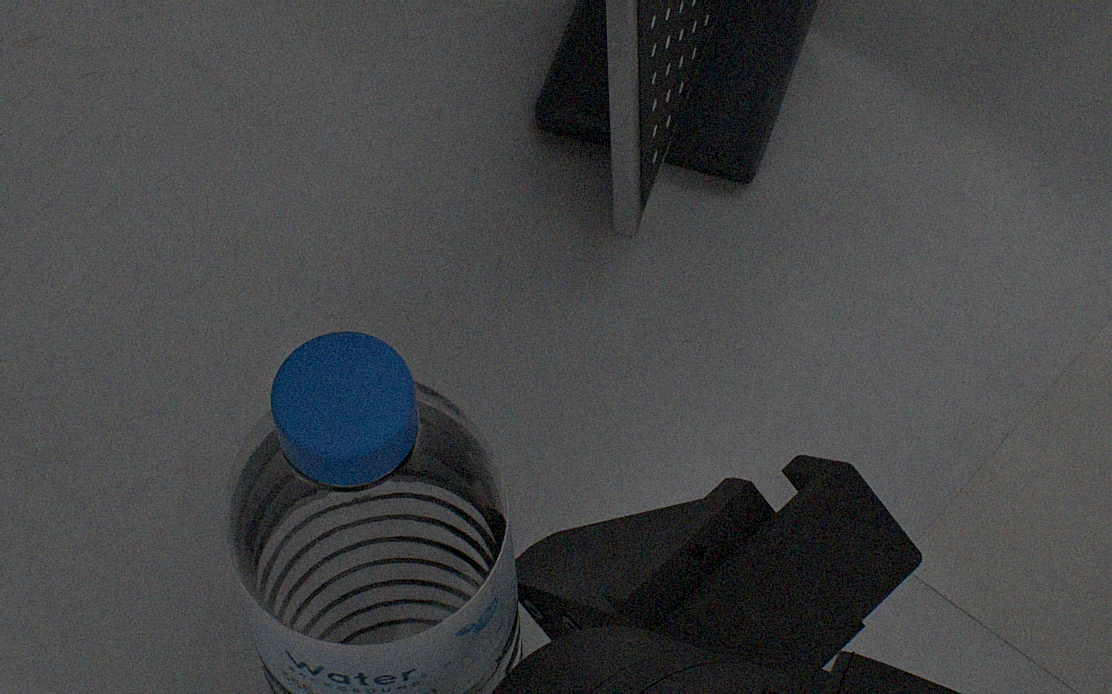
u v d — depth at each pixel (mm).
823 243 766
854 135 782
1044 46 794
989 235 765
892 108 786
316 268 767
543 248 768
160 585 724
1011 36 796
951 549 721
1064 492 728
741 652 563
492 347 754
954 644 709
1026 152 777
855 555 571
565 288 762
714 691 484
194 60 801
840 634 570
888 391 744
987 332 751
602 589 598
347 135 787
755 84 776
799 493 570
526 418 743
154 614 720
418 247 769
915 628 712
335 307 761
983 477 731
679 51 742
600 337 754
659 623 569
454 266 766
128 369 754
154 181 782
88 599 723
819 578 568
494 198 776
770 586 565
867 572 572
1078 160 776
